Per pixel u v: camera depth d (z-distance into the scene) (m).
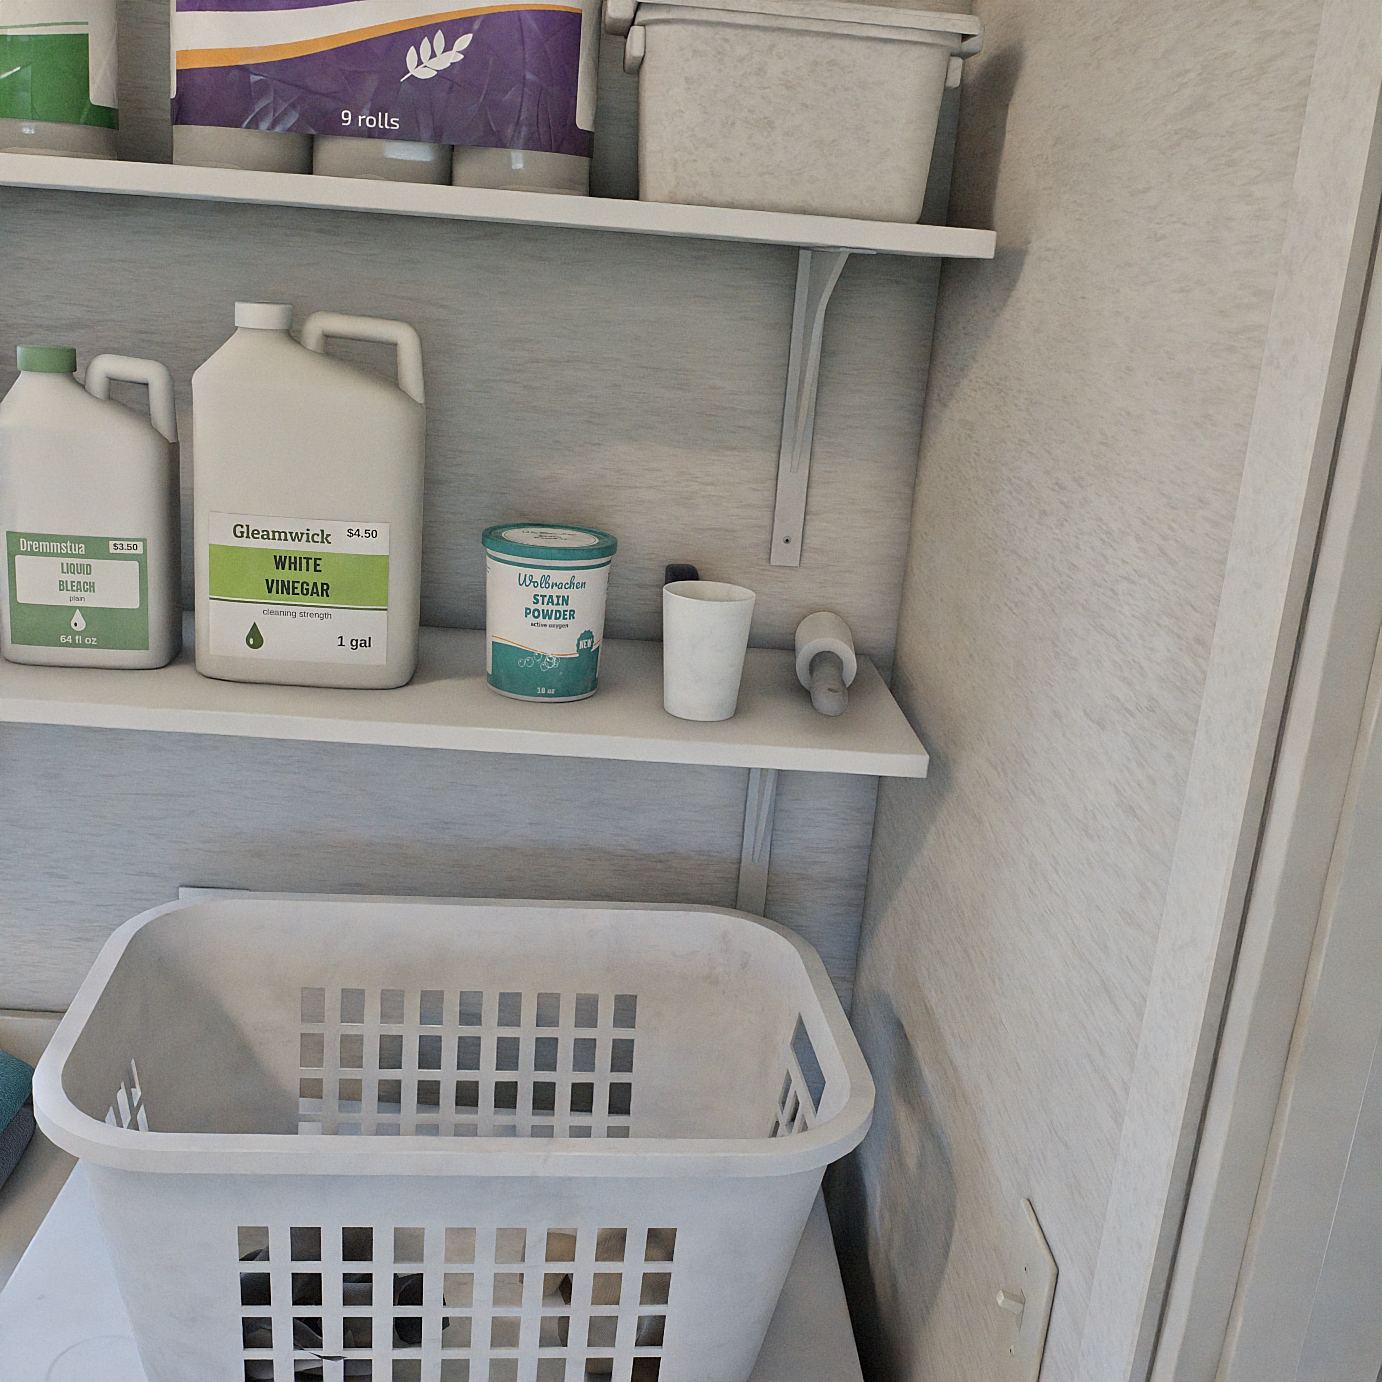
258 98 1.123
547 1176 0.991
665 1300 1.160
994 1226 0.996
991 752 1.083
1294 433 0.608
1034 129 1.069
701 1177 1.004
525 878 1.508
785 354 1.372
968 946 1.111
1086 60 0.956
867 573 1.433
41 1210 1.376
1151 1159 0.708
